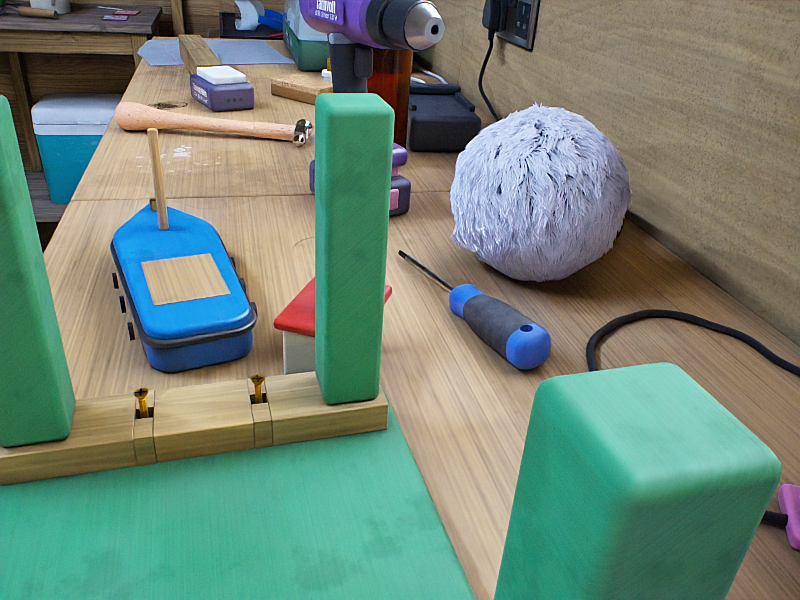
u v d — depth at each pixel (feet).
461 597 0.952
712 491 0.340
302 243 2.095
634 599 0.369
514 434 1.359
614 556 0.346
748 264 1.910
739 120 1.909
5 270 0.925
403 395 1.449
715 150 2.011
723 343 1.725
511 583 0.463
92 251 1.956
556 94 2.961
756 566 1.106
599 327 1.756
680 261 2.156
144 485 1.099
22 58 8.313
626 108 2.447
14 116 8.642
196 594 0.929
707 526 0.354
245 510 1.066
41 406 1.043
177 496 1.082
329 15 2.099
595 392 0.391
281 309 1.735
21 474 1.078
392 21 1.881
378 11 1.910
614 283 1.988
